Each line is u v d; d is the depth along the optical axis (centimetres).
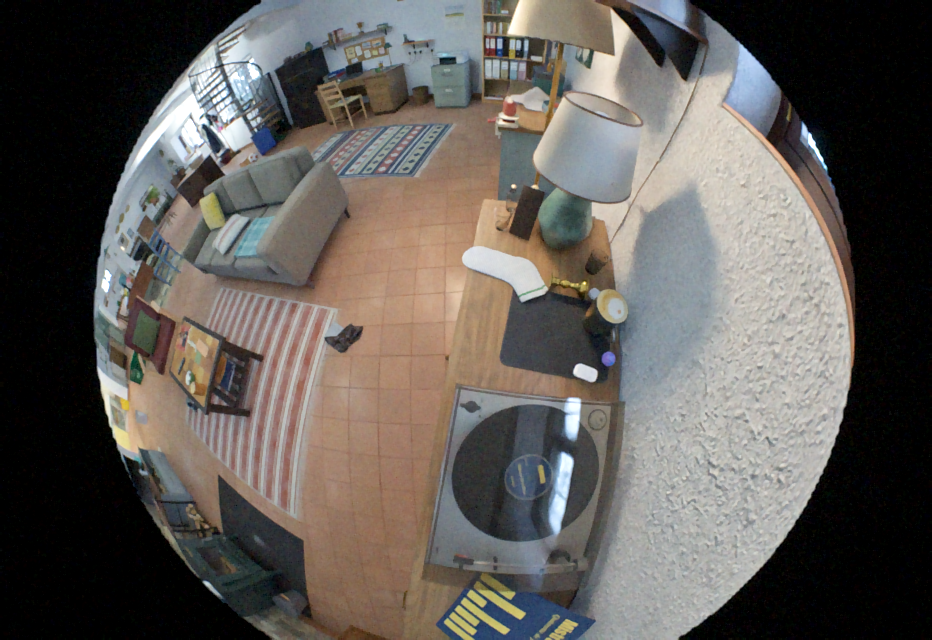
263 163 106.2
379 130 253.4
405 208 184.1
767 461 10.0
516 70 222.1
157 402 107.0
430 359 136.9
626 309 48.8
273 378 130.7
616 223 68.4
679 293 37.1
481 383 55.9
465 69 217.4
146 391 107.9
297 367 134.2
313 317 147.9
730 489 14.1
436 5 137.0
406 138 236.0
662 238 43.2
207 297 161.0
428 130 242.2
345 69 215.0
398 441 119.0
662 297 43.0
